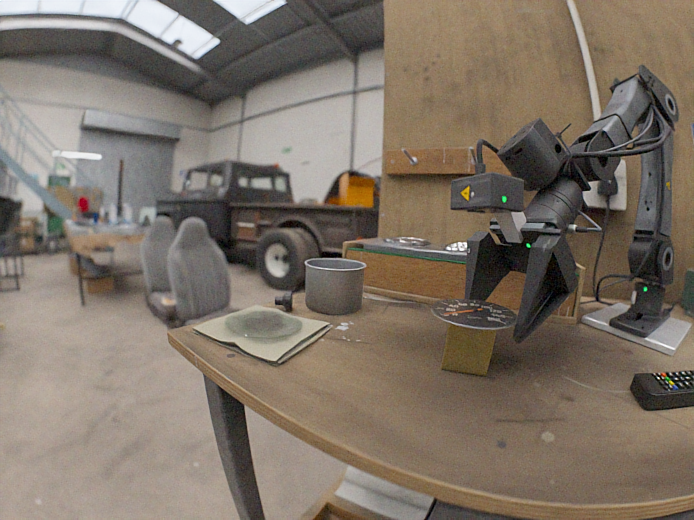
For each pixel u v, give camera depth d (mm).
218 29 5931
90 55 5729
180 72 8013
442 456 144
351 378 249
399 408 202
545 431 147
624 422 121
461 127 663
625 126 239
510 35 556
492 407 191
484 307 276
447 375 251
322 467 900
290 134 8067
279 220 3933
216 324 326
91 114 6053
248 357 273
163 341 1790
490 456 136
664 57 302
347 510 507
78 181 6332
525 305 221
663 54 302
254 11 5160
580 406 163
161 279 2326
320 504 570
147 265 2202
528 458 125
